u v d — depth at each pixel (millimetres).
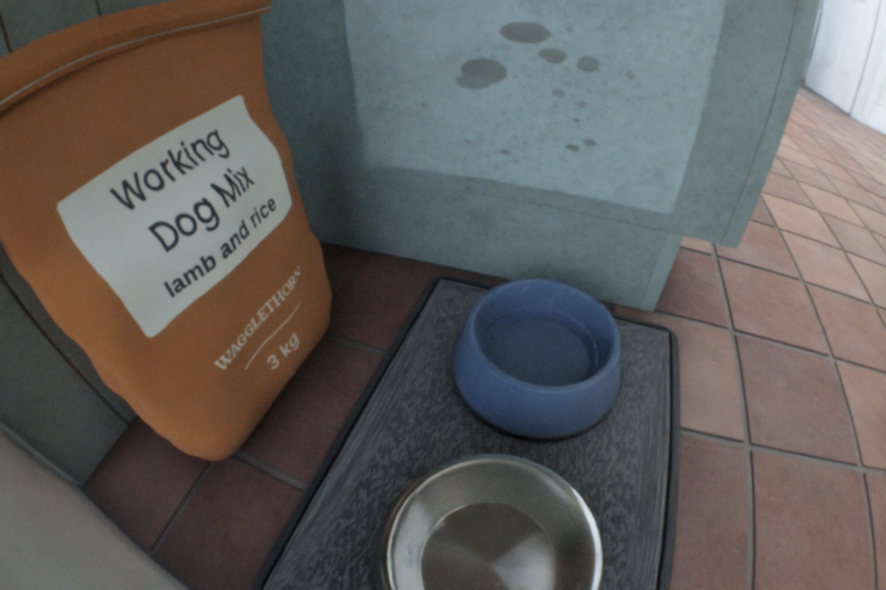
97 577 128
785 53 213
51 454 256
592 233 404
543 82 317
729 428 326
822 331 407
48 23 168
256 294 303
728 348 396
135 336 211
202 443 286
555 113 333
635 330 414
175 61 209
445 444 331
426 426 344
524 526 271
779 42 210
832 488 262
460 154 397
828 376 354
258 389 331
